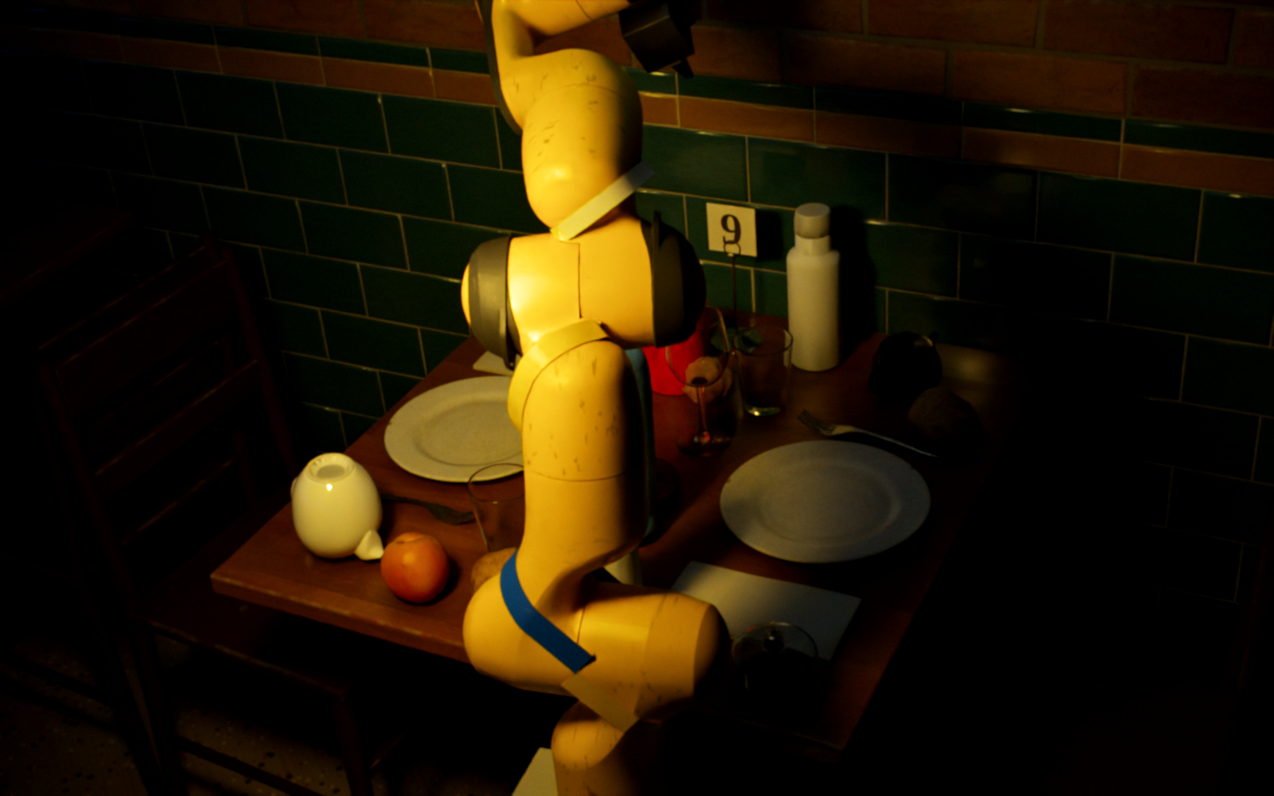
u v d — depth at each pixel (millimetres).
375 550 1970
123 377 2366
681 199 2403
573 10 1698
